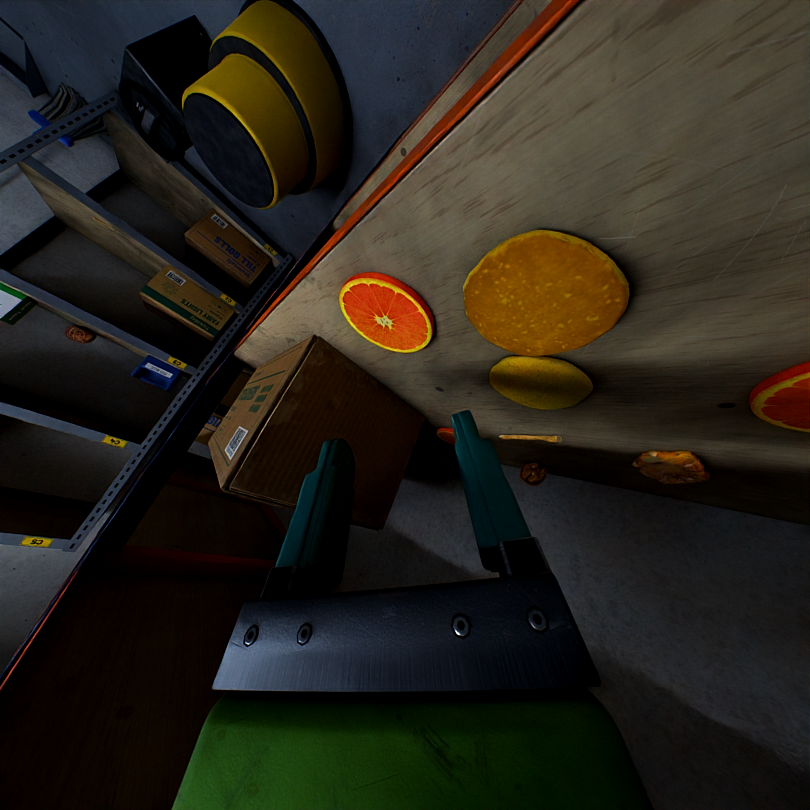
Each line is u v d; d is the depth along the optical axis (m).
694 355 0.113
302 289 0.189
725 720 0.200
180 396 1.151
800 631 0.197
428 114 0.361
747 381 0.113
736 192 0.064
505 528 0.077
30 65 0.966
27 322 1.078
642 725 0.224
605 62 0.055
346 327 0.217
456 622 0.055
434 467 0.555
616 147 0.066
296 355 0.257
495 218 0.095
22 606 1.079
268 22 0.582
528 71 0.060
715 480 0.207
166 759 0.205
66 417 1.078
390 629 0.058
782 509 0.206
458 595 0.060
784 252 0.071
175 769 0.202
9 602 1.055
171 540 0.530
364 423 0.292
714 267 0.081
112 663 0.258
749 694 0.198
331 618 0.063
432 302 0.150
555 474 0.376
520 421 0.254
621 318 0.111
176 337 1.456
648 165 0.067
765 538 0.231
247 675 0.058
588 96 0.060
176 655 0.296
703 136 0.059
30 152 0.827
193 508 0.742
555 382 0.157
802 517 0.205
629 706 0.235
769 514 0.224
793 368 0.098
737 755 0.189
